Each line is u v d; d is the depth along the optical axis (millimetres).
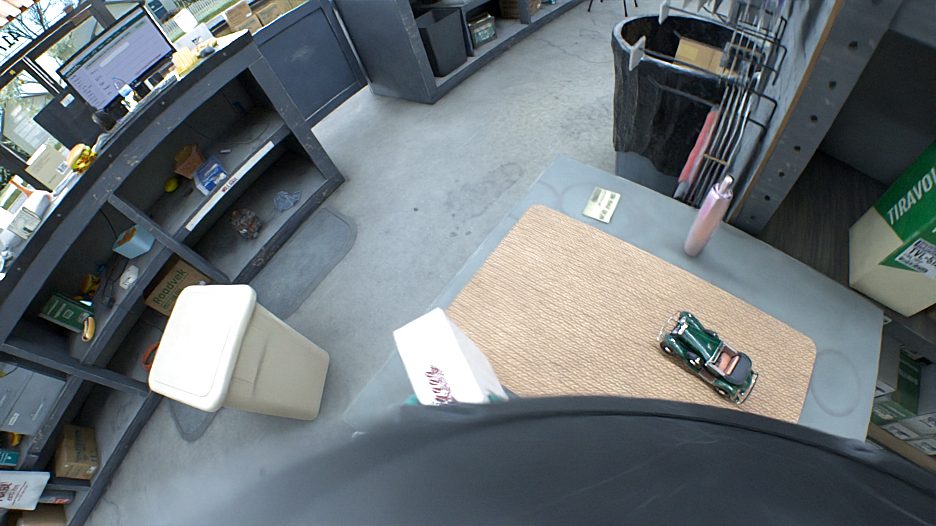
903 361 367
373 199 1721
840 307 274
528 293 364
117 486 1101
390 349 1265
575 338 328
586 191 425
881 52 242
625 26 967
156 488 1080
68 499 958
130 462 1170
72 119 842
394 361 357
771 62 425
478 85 2137
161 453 1177
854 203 350
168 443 1201
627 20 961
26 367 738
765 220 327
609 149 1589
